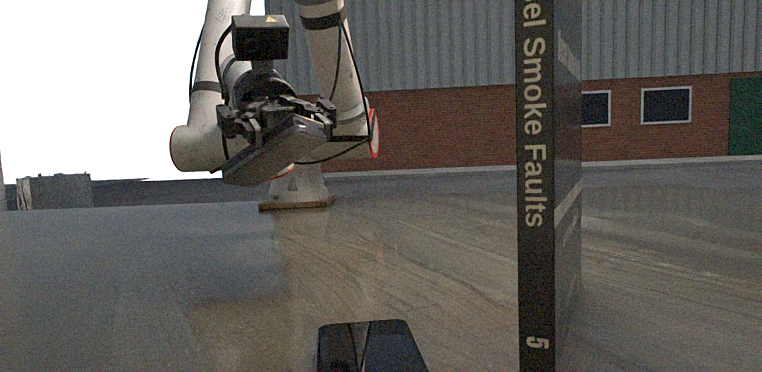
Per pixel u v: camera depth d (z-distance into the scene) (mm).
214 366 343
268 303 473
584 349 343
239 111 587
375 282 526
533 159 295
